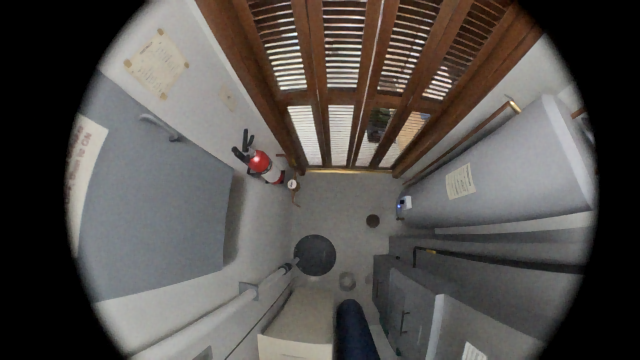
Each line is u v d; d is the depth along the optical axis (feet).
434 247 2.380
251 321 2.066
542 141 0.721
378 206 5.199
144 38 0.388
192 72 0.966
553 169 0.656
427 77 1.736
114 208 0.378
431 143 3.004
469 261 1.511
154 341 0.494
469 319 0.940
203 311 1.147
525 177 0.985
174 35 0.608
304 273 4.685
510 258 0.931
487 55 1.077
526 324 0.443
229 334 1.440
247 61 1.418
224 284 1.613
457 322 1.077
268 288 2.964
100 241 0.281
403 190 5.318
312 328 2.353
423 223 3.718
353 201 5.267
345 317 3.247
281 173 2.942
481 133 2.353
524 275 0.728
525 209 1.098
